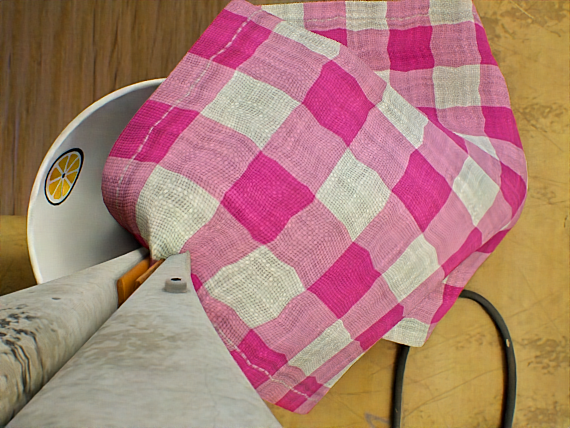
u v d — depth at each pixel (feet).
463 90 0.674
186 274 0.298
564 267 0.706
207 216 0.356
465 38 0.669
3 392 0.172
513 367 0.697
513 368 0.697
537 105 0.705
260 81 0.417
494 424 0.710
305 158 0.409
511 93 0.706
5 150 0.713
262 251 0.396
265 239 0.393
